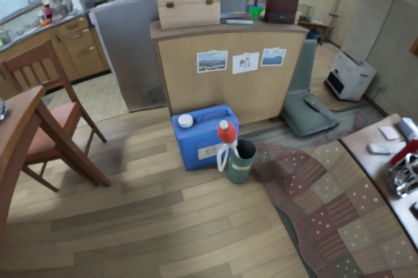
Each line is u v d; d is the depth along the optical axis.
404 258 0.392
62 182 0.928
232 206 0.889
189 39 0.631
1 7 0.936
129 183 0.959
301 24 2.302
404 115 1.188
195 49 0.674
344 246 0.657
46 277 0.548
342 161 0.696
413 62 0.955
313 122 1.144
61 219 0.772
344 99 1.567
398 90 1.188
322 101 1.519
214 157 1.000
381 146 0.651
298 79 1.298
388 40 1.112
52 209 0.801
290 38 0.760
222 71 0.805
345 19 2.384
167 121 1.298
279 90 1.039
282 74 0.940
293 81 1.294
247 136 1.203
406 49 0.975
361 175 0.610
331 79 1.652
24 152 0.360
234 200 0.911
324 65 2.110
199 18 0.649
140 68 1.088
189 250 0.740
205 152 0.927
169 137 1.194
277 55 0.823
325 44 2.828
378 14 1.098
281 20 0.760
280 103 1.143
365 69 1.241
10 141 0.279
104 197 0.891
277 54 0.818
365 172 0.594
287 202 0.876
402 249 0.407
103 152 1.100
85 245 0.703
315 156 0.825
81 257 0.659
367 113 1.440
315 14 2.508
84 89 1.661
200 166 1.023
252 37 0.706
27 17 1.173
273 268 0.681
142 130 1.237
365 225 0.583
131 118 1.323
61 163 1.024
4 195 0.255
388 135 0.708
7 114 0.342
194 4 0.596
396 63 1.121
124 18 0.804
